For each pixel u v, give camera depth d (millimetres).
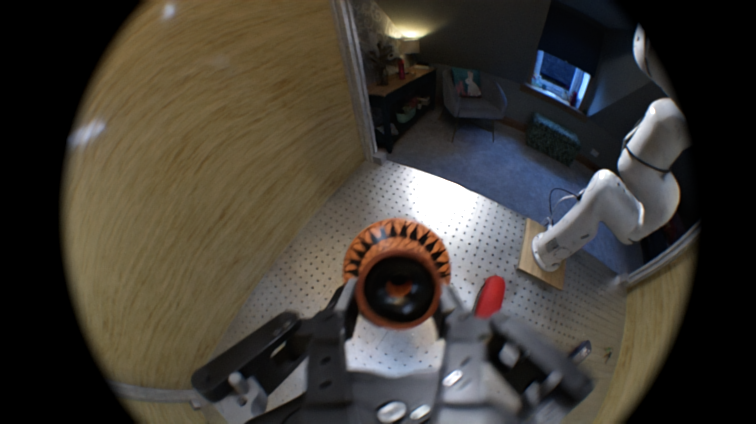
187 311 242
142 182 119
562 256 300
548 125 1411
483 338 59
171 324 191
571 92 1203
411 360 318
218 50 139
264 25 173
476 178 1574
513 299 352
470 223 492
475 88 1609
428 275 94
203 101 174
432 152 1843
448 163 1723
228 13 99
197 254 263
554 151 1547
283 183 426
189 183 213
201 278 280
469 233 475
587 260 336
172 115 133
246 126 276
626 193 114
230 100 219
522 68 1197
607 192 149
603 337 173
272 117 318
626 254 717
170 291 199
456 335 57
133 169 95
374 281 98
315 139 453
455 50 1499
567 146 1360
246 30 154
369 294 95
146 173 123
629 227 110
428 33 1330
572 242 258
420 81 1728
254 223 389
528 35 678
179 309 220
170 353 165
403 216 534
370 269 94
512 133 1982
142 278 130
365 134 579
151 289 150
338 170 593
